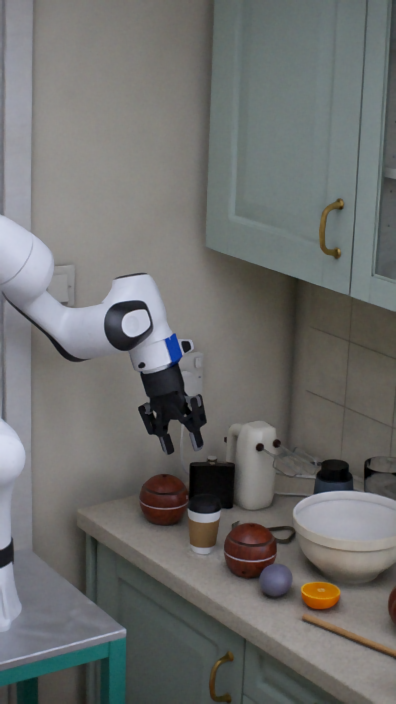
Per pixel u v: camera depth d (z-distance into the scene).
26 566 2.626
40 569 2.616
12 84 2.504
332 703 2.288
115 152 2.700
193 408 2.541
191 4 2.710
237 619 2.402
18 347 2.671
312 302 3.041
